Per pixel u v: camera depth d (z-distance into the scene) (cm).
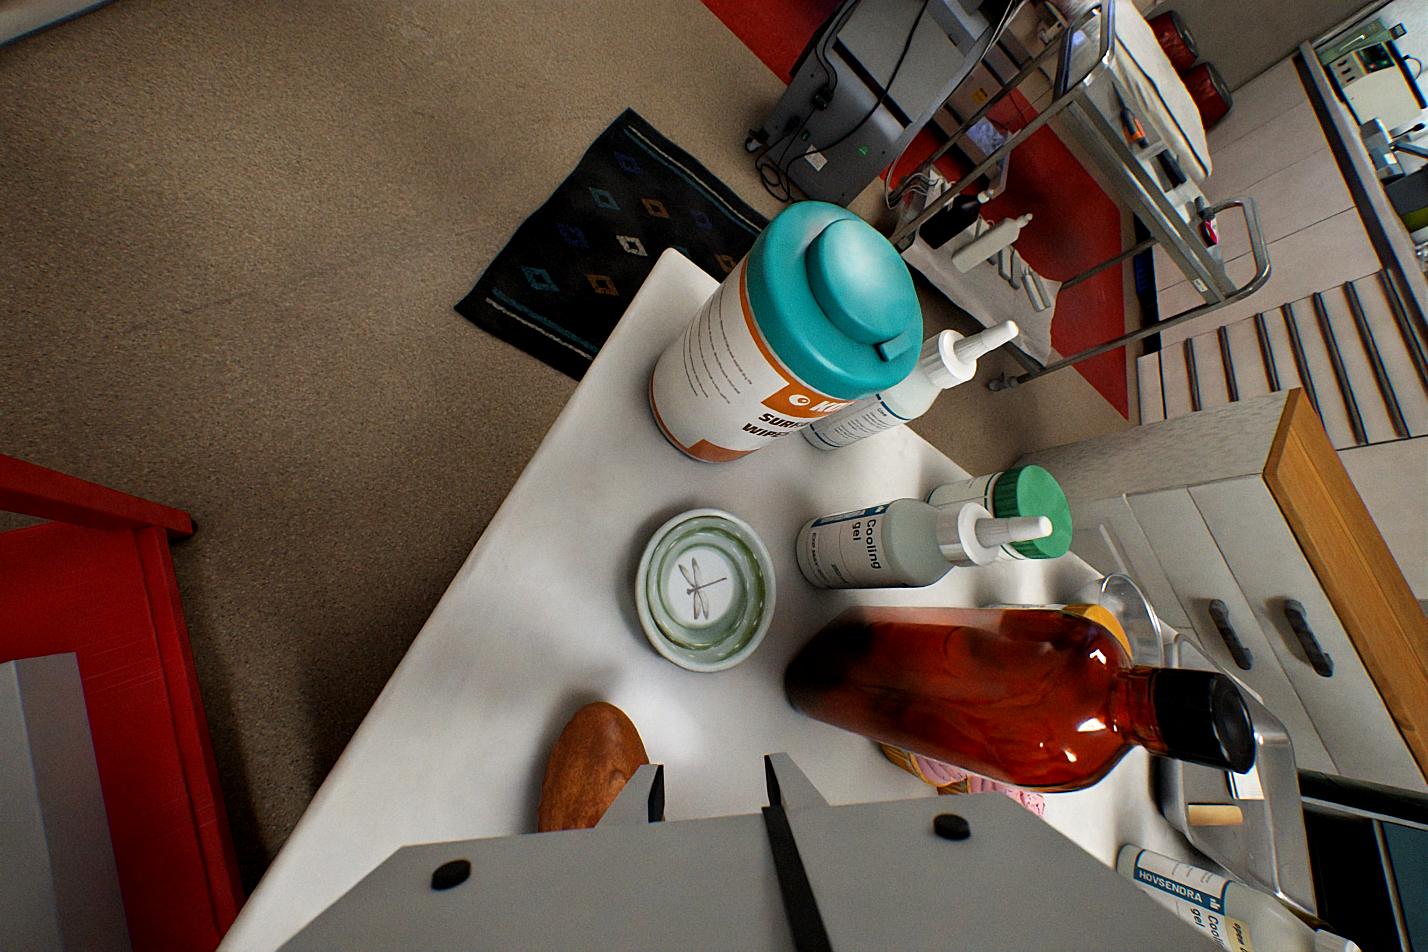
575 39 144.0
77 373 75.9
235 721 74.1
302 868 19.6
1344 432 194.7
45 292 76.6
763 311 20.6
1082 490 140.0
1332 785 169.7
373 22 115.0
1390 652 106.6
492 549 26.0
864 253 21.6
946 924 6.4
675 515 31.7
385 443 93.3
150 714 60.5
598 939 6.6
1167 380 265.6
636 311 34.5
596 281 124.9
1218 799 54.0
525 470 28.2
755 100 178.2
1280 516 103.1
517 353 110.4
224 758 72.6
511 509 27.0
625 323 33.8
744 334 22.3
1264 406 133.7
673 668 29.0
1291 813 57.2
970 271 177.5
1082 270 286.0
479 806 22.9
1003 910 6.5
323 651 81.0
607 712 24.1
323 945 6.9
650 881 7.8
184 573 75.7
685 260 37.9
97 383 76.7
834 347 20.6
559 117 133.6
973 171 139.4
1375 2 280.0
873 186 201.0
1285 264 246.3
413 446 95.4
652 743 27.3
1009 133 262.0
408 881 8.4
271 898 19.0
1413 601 130.2
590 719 23.5
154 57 92.0
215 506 79.4
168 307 83.3
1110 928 6.1
